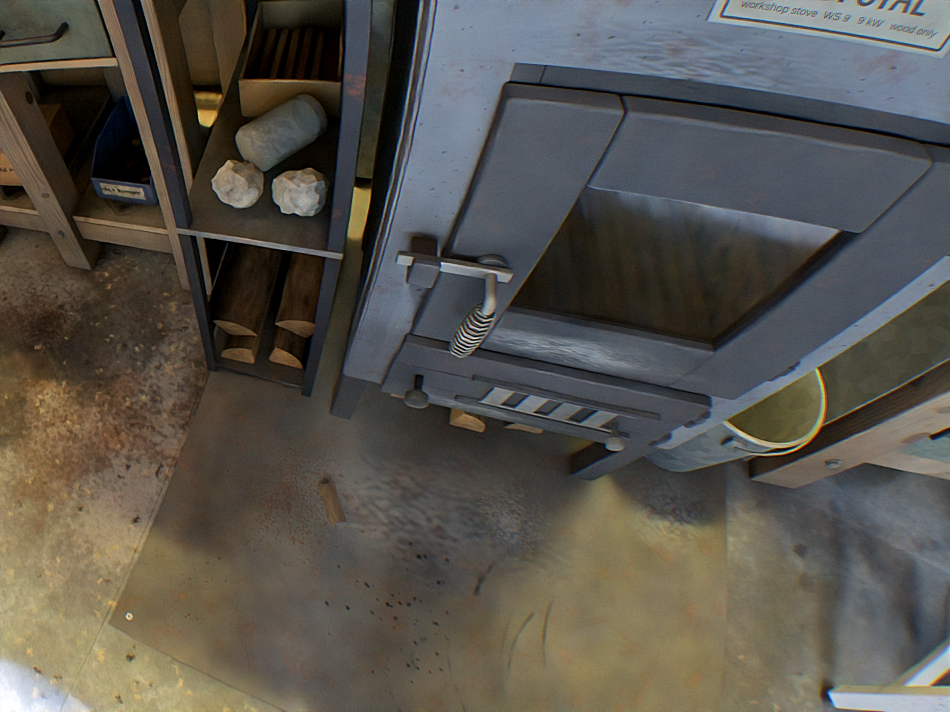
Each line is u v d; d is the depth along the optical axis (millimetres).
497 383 485
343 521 734
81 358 1169
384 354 603
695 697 324
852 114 121
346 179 453
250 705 629
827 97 128
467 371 508
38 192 1118
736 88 168
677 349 296
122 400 1063
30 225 1310
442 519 664
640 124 210
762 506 391
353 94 377
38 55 774
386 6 749
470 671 516
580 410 441
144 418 1018
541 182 284
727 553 395
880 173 112
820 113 136
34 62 798
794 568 319
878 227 125
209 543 815
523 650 495
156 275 1221
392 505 715
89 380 1126
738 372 263
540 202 296
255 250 967
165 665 719
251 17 854
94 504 949
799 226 229
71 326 1235
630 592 454
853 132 122
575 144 248
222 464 891
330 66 717
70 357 1183
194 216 665
